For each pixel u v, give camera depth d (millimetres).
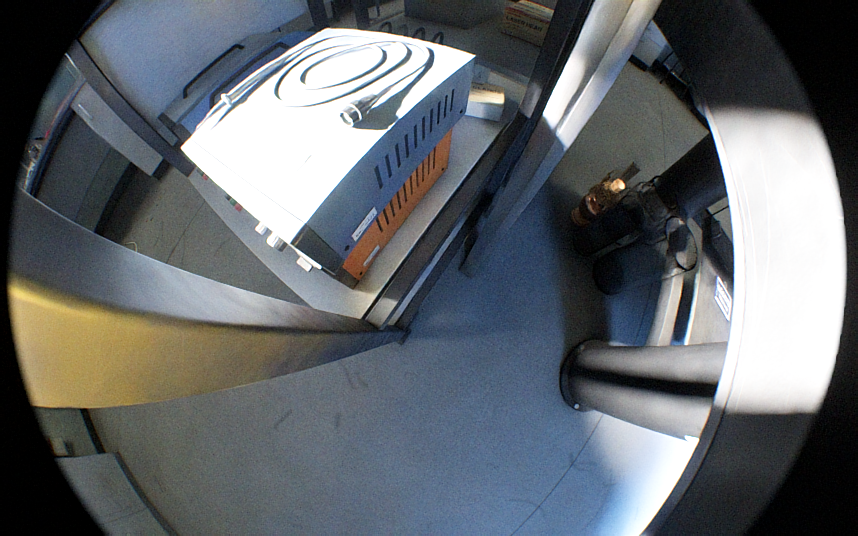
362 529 507
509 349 686
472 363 676
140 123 195
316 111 149
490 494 555
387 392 652
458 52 171
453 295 729
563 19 196
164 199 844
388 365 673
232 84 213
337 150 137
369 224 201
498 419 629
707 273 474
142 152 653
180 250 764
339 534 493
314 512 518
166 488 421
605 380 473
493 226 481
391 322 619
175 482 453
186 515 388
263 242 325
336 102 151
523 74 440
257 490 523
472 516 530
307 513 514
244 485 522
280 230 122
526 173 305
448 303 722
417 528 516
